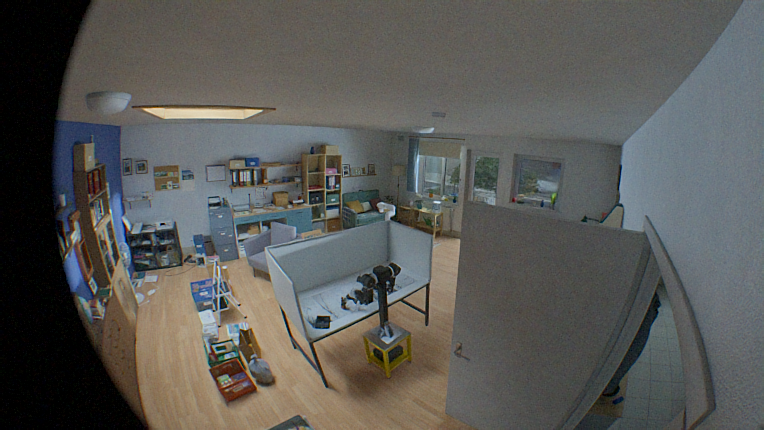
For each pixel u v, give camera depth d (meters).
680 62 0.369
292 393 1.346
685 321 0.241
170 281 1.873
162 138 2.286
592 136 2.806
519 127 2.743
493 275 1.231
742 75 0.168
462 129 4.074
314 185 5.324
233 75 0.655
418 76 0.853
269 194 4.451
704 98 0.331
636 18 0.283
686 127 0.463
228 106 1.353
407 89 1.092
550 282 1.062
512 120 2.095
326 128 5.491
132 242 1.478
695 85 0.377
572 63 0.563
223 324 1.791
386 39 0.512
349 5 0.344
